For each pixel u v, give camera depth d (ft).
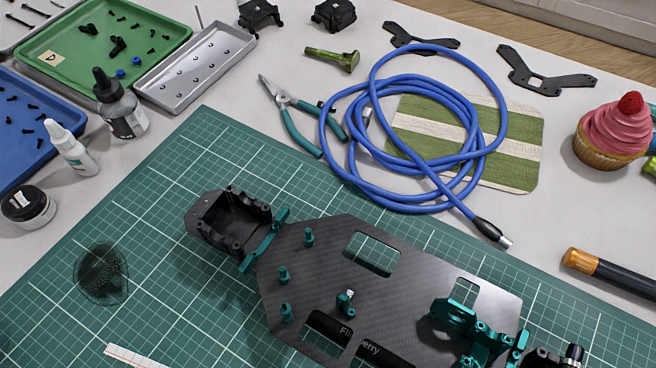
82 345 1.173
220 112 1.636
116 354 1.157
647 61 5.209
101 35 1.901
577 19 5.308
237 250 1.123
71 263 1.308
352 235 1.215
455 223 1.358
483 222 1.314
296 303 1.106
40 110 1.660
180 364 1.140
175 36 1.883
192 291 1.249
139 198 1.430
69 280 1.278
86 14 1.971
